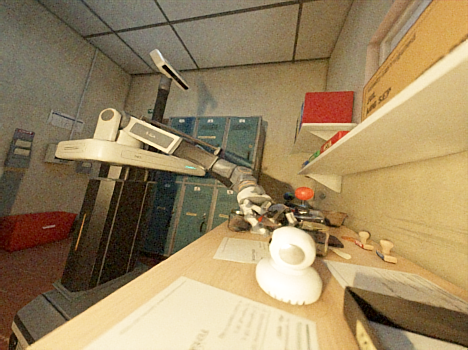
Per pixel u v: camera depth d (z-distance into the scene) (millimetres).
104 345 152
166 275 273
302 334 183
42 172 1629
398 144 347
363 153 443
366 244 506
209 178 1413
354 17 1166
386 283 311
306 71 1840
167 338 164
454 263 344
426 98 186
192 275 280
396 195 534
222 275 288
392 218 538
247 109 1927
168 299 217
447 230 366
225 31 1576
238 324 188
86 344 152
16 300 854
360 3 1086
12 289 927
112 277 771
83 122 1902
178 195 1453
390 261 415
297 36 1556
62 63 1666
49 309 599
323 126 934
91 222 705
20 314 613
